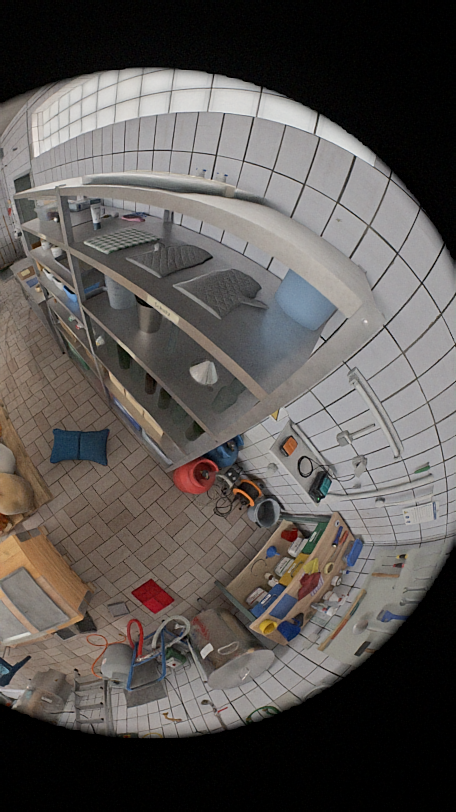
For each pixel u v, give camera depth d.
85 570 1.385
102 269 0.525
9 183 1.466
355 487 0.692
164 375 0.715
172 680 0.546
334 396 0.672
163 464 1.745
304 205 0.302
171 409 1.098
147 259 0.512
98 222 0.629
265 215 0.236
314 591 0.646
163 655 0.627
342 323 0.483
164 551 1.524
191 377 0.720
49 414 1.994
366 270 0.283
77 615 0.800
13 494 1.194
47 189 0.382
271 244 0.175
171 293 0.454
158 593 1.308
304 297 0.396
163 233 0.654
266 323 0.442
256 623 0.601
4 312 2.653
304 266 0.161
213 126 0.197
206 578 1.406
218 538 1.587
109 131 0.369
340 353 0.185
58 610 0.785
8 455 1.488
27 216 2.137
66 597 0.900
